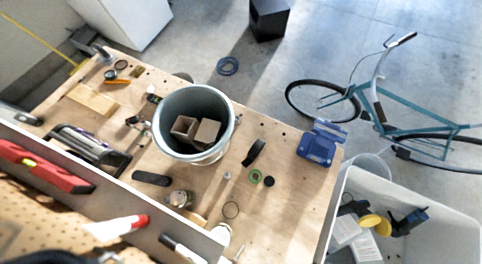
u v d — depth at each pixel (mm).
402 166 1721
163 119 641
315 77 2087
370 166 1510
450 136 1168
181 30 2342
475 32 2346
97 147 688
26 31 1637
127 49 2216
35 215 366
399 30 2366
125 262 353
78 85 915
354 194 1104
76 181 434
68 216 410
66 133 699
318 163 806
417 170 1709
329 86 1268
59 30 1982
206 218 734
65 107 912
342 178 859
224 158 824
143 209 445
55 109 907
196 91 659
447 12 2478
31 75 1934
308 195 769
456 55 2213
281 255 690
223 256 697
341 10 2503
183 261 407
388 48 998
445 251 841
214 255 411
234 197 764
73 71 1945
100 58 1023
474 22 2408
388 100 1984
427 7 2516
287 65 2146
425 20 2428
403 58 2199
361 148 1781
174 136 718
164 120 647
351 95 1203
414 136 1364
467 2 2545
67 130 712
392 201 993
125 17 1828
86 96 892
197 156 552
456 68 2144
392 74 2112
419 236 964
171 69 2112
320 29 2369
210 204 753
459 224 835
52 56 2012
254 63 2153
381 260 902
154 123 592
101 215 440
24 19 1748
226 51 2218
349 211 931
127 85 963
